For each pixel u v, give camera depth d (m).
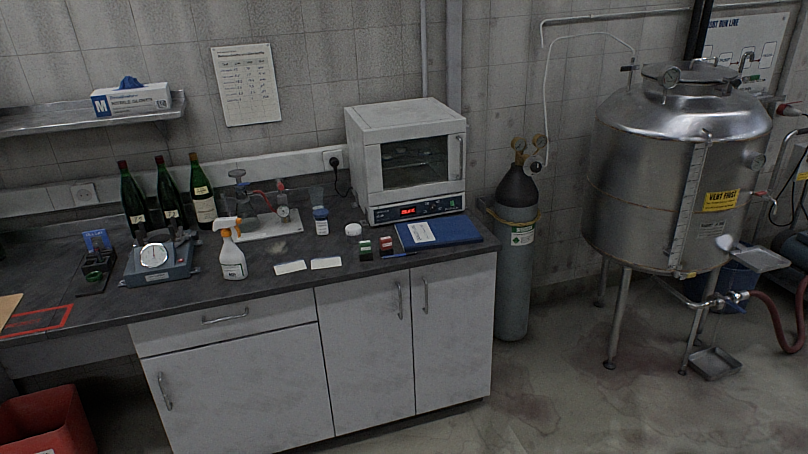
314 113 2.191
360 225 1.950
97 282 1.754
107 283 1.769
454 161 2.015
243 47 1.995
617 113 2.136
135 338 1.679
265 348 1.843
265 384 1.912
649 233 2.155
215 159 2.154
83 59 1.865
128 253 1.951
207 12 1.914
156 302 1.655
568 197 2.783
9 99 1.852
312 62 2.099
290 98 2.135
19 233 2.038
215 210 2.087
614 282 3.174
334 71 2.140
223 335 1.770
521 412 2.340
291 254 1.893
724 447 2.133
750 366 2.534
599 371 2.546
